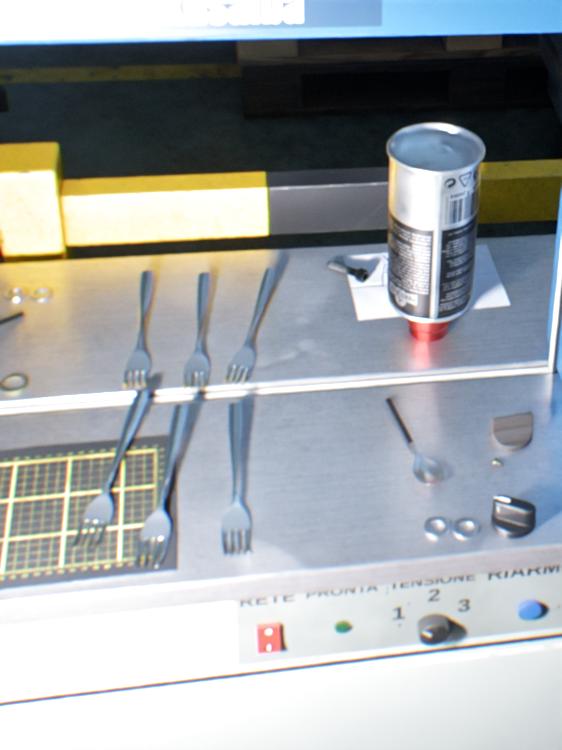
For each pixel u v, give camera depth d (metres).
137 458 1.375
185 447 1.397
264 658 1.350
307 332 1.568
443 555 1.305
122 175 3.284
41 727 1.315
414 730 1.437
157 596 1.249
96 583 1.242
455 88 3.648
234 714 1.364
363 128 3.566
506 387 1.516
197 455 1.389
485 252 1.731
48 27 1.170
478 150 1.477
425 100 3.674
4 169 1.616
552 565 1.342
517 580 1.371
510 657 1.410
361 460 1.402
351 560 1.290
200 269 1.652
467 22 1.253
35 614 1.228
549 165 1.815
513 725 1.468
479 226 3.228
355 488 1.368
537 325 1.615
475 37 3.604
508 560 1.324
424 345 1.566
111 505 1.311
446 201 1.446
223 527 1.307
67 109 3.522
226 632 1.320
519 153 3.526
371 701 1.399
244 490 1.353
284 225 1.746
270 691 1.358
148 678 1.329
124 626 1.287
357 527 1.325
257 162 3.384
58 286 1.601
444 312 1.522
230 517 1.317
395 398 1.486
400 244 1.485
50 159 1.642
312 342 1.554
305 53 3.528
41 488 1.330
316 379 1.503
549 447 1.441
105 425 1.414
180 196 1.692
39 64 3.709
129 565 1.259
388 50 3.581
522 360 1.558
